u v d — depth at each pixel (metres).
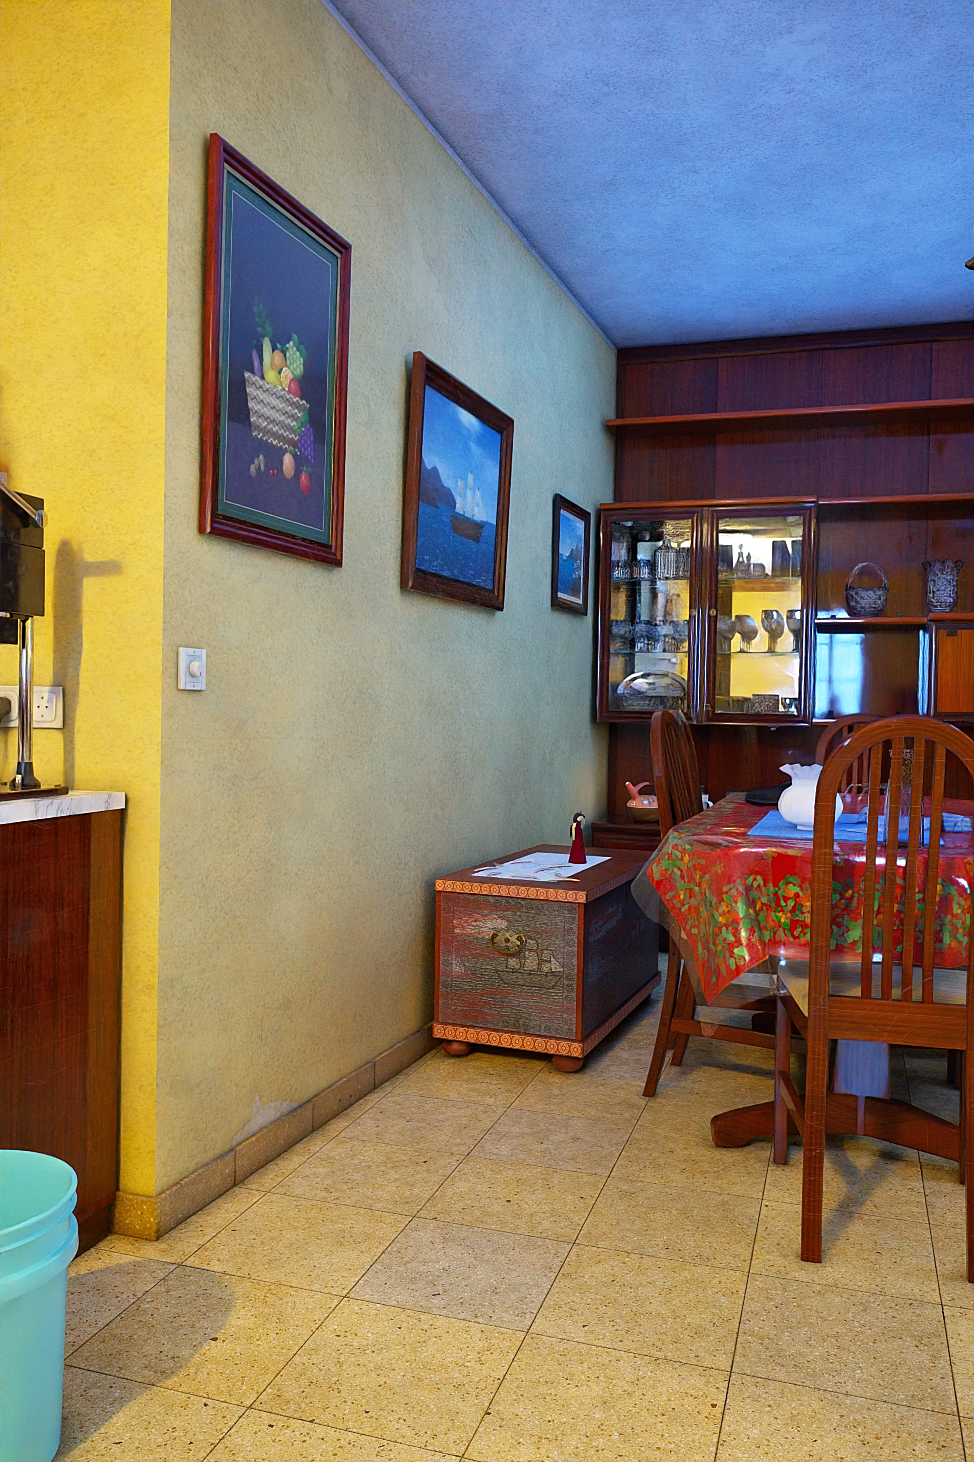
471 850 3.702
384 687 3.069
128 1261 2.096
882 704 4.937
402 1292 2.005
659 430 5.105
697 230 3.954
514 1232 2.241
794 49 2.862
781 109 3.149
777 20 2.743
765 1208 2.372
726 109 3.154
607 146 3.375
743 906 2.326
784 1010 2.588
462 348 3.522
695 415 4.914
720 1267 2.117
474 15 2.747
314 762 2.723
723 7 2.697
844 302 4.621
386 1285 2.028
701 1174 2.539
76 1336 1.847
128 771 2.192
